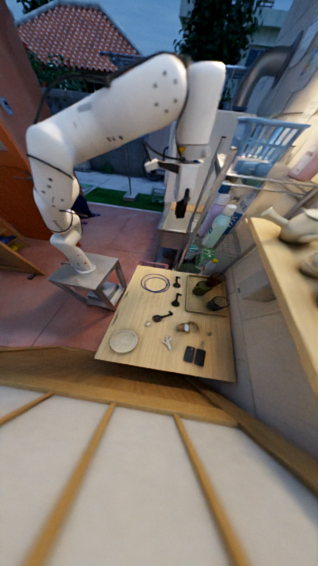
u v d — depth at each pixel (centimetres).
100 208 265.7
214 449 21.9
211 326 60.4
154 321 59.7
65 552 9.4
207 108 25.6
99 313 132.0
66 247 61.9
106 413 25.8
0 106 135.9
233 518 13.0
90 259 91.9
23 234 187.3
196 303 66.6
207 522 12.4
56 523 10.2
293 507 14.9
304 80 59.0
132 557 9.7
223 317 63.6
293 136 37.7
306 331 19.0
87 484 13.8
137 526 11.3
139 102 22.6
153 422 26.6
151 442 21.1
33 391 30.8
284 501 15.4
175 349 53.3
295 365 32.7
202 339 56.5
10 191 126.7
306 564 10.7
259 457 21.8
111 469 15.8
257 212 67.1
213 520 12.6
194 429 26.5
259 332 45.7
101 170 411.9
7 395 27.5
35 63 299.7
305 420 28.1
